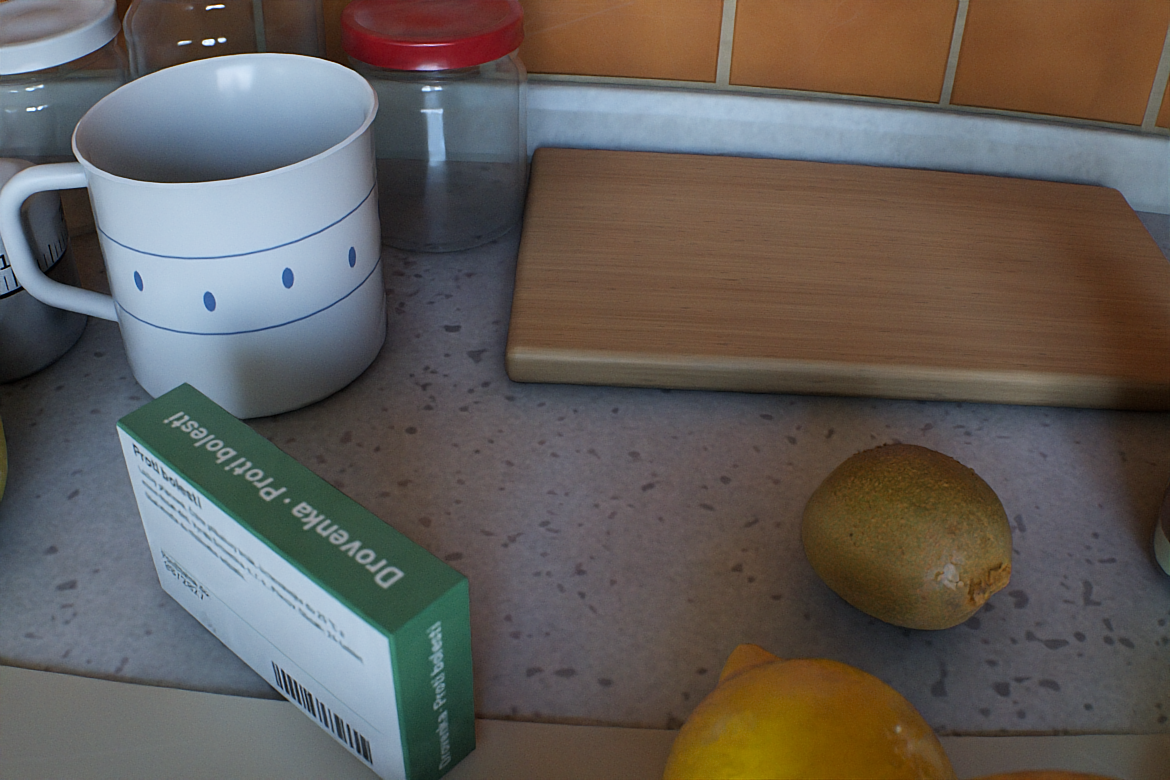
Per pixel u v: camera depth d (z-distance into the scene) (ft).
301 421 1.151
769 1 1.489
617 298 1.253
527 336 1.195
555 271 1.293
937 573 0.855
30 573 0.975
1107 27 1.460
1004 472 1.111
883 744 0.636
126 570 0.984
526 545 1.025
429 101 1.583
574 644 0.938
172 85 1.174
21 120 1.611
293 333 1.096
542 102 1.577
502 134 1.586
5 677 0.877
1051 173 1.557
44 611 0.941
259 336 1.081
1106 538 1.037
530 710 0.885
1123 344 1.213
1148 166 1.548
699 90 1.574
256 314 1.065
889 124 1.559
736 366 1.174
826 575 0.930
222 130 1.235
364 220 1.112
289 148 1.256
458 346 1.256
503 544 1.026
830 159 1.570
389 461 1.108
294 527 0.764
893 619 0.891
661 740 0.858
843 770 0.620
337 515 0.775
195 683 0.892
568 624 0.955
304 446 1.122
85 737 0.837
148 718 0.856
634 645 0.938
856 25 1.500
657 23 1.522
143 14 1.546
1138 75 1.500
